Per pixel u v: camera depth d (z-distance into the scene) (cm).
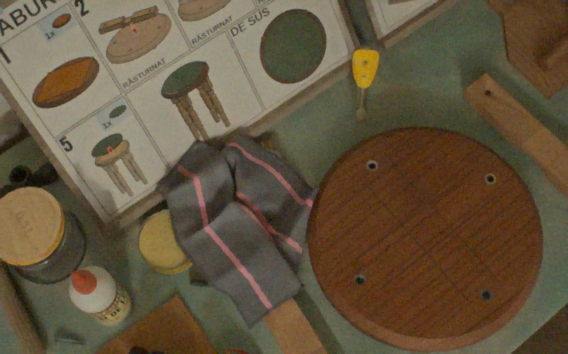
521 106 89.2
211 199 86.2
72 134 79.2
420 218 82.7
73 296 73.8
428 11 96.3
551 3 97.3
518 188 83.5
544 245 83.3
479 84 91.0
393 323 77.6
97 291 73.3
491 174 84.5
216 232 84.2
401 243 81.5
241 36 84.8
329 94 94.2
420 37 97.3
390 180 85.0
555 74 92.1
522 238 80.8
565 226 84.2
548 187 86.5
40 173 88.7
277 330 78.9
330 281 80.2
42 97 75.6
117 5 75.5
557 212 85.0
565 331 156.2
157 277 84.7
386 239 81.9
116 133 81.9
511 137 88.2
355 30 98.4
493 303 77.8
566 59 93.1
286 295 80.1
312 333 78.5
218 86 86.1
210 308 82.7
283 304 80.1
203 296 83.4
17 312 81.6
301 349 77.8
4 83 72.8
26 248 76.4
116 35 76.9
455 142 86.7
